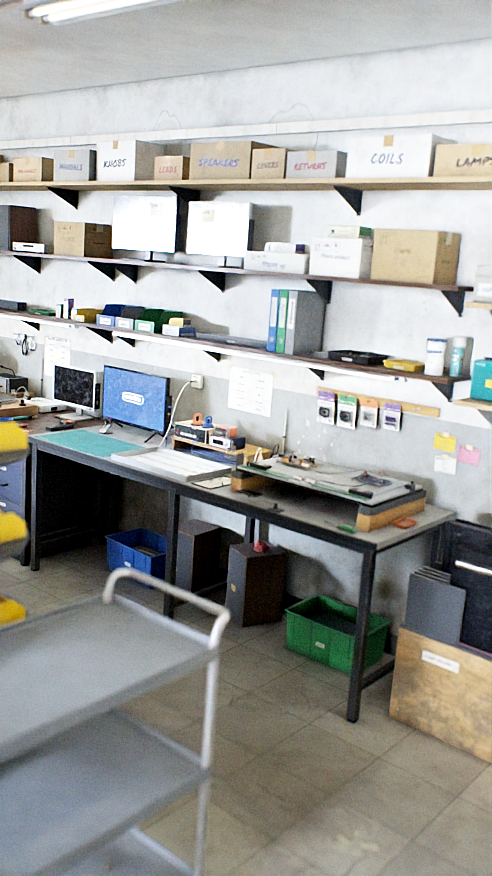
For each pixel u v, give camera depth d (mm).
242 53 3904
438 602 3269
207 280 4544
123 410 4853
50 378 5562
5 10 3469
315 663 3908
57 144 5187
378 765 3135
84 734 2327
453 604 3227
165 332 4500
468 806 2929
